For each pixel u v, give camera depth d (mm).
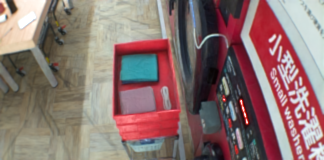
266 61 609
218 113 1050
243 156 743
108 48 2725
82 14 3112
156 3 3179
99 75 2510
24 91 2413
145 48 1532
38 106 2302
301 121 450
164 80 1439
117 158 2004
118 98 1375
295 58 460
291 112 494
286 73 507
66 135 2123
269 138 621
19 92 2406
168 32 2705
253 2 649
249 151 689
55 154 2011
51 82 2347
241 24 757
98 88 2417
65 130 2152
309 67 415
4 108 2285
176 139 1499
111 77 2492
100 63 2603
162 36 2767
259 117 660
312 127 406
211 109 1062
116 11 3107
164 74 1463
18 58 2707
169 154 2020
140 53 1562
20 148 2026
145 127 1292
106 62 2608
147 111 1281
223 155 1025
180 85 2297
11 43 1761
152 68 1444
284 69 515
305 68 431
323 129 367
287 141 521
